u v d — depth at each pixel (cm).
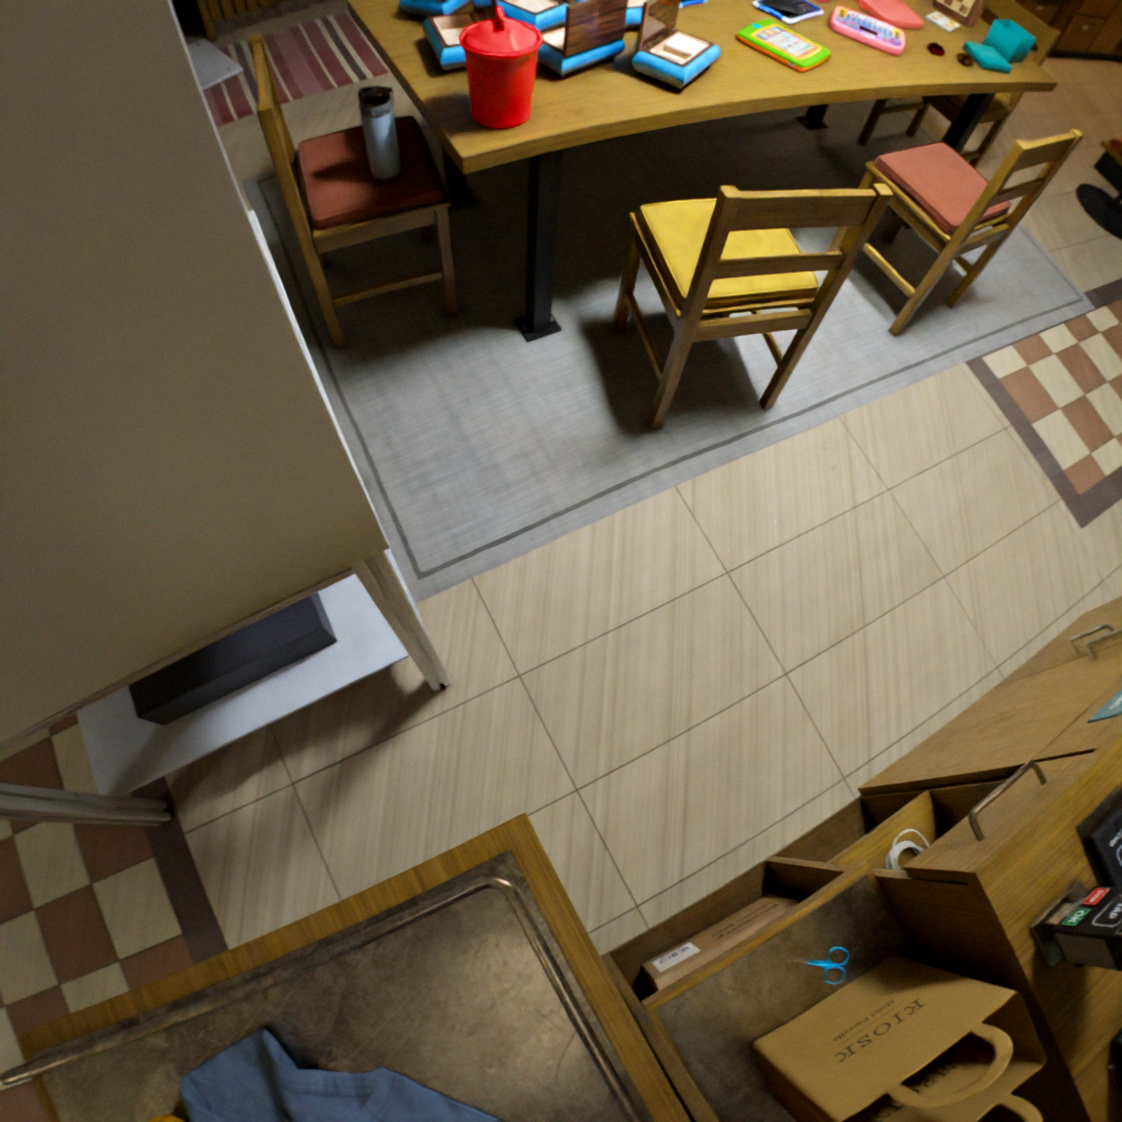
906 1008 71.6
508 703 159.9
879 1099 69.3
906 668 171.0
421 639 117.8
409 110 235.2
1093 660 118.6
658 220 153.8
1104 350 225.1
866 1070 62.8
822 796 157.8
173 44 21.6
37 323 29.2
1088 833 69.1
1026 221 249.0
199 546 56.2
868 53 152.6
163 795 144.4
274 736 152.4
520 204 217.3
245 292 36.2
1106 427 210.1
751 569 177.0
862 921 90.7
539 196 147.7
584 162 228.2
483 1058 49.8
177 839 141.3
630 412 189.9
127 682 73.5
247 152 222.1
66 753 144.6
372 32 136.4
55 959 127.0
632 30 143.3
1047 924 65.2
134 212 27.6
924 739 164.7
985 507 191.3
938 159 179.1
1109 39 323.7
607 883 147.5
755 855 151.9
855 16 156.9
